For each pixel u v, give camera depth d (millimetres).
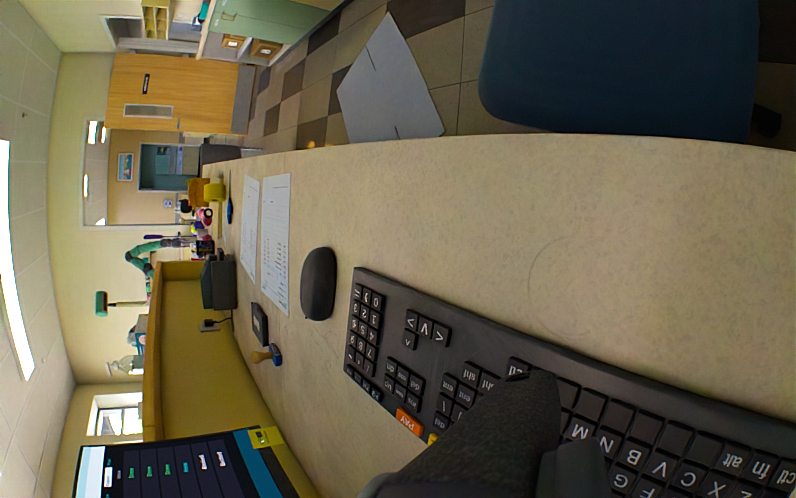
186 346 1094
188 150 12410
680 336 136
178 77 3650
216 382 925
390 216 352
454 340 262
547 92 446
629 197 164
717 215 122
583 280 188
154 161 12030
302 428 616
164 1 1889
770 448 73
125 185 9216
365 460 410
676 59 286
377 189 371
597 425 159
